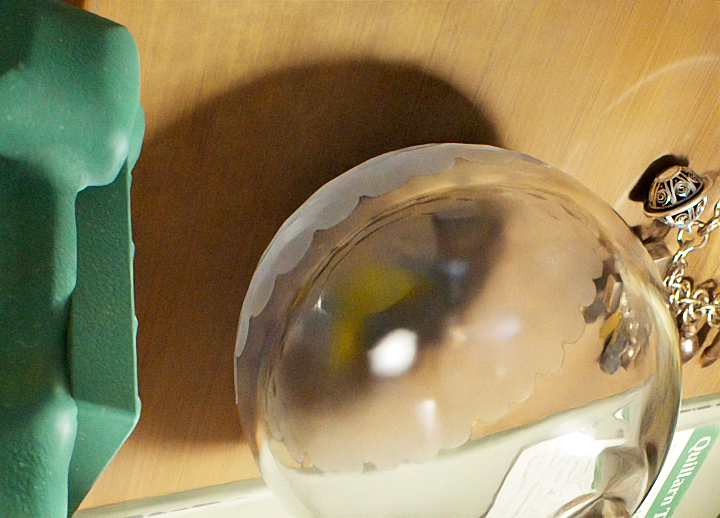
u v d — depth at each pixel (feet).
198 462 1.166
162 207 0.937
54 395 0.333
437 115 1.011
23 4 0.362
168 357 1.050
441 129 1.024
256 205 0.982
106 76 0.369
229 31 0.860
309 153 0.972
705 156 1.227
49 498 0.324
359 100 0.960
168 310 1.013
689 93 1.149
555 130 1.093
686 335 1.390
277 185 0.978
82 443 0.348
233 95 0.898
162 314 1.012
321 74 0.924
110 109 0.367
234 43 0.868
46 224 0.359
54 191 0.366
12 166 0.365
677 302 1.316
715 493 1.956
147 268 0.971
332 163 0.991
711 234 1.327
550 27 1.006
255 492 1.366
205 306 1.030
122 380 0.348
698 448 1.802
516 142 1.079
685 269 1.266
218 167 0.937
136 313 0.998
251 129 0.927
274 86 0.911
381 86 0.961
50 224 0.359
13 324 0.344
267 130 0.936
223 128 0.914
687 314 1.415
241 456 1.191
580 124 1.104
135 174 0.904
